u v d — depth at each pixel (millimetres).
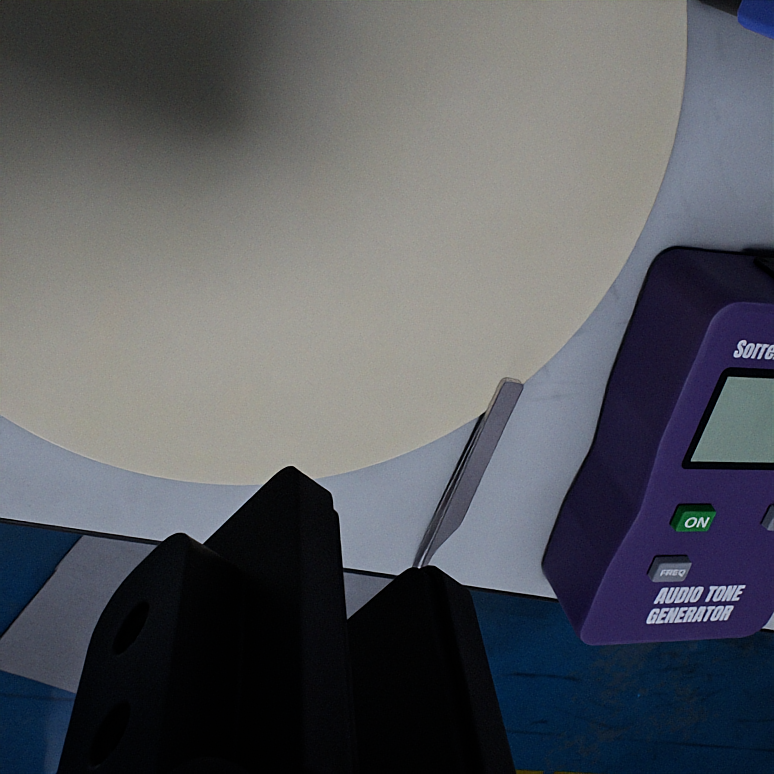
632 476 365
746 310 319
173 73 272
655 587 390
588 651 1975
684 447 348
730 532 382
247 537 97
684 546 380
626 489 371
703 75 317
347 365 343
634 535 369
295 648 76
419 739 89
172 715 71
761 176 345
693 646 2057
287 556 87
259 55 275
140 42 265
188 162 288
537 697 2021
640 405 357
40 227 288
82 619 1572
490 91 299
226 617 84
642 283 359
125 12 260
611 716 2131
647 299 355
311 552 87
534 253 336
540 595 446
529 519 415
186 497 362
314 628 79
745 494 371
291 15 271
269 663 78
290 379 340
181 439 343
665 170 330
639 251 350
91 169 282
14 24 255
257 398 342
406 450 372
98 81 268
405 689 95
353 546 398
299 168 297
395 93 291
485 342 352
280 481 99
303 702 71
